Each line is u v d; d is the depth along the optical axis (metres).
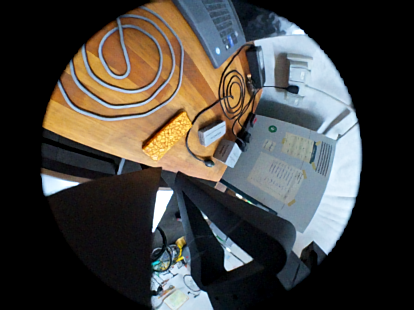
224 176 0.614
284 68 0.304
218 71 0.210
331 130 0.301
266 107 0.701
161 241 1.941
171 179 1.383
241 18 0.121
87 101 0.073
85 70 0.052
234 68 0.244
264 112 0.776
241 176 0.552
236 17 0.121
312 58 0.147
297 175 0.367
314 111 0.351
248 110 0.436
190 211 0.051
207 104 0.236
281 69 0.323
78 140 0.080
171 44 0.110
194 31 0.112
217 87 0.233
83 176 0.087
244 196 0.504
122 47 0.067
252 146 0.567
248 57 0.253
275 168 0.450
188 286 1.553
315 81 0.221
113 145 0.125
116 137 0.125
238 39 0.176
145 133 0.160
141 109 0.137
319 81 0.204
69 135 0.067
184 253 2.277
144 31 0.069
